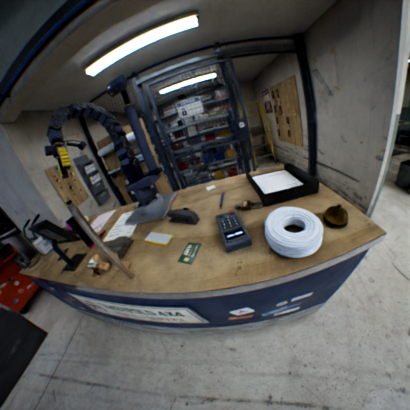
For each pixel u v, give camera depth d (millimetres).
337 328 544
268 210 511
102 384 479
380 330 396
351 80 771
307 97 1417
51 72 524
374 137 789
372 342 374
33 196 965
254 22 819
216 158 2009
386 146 696
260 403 354
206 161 2032
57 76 678
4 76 371
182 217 575
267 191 615
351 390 258
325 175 1751
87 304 580
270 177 727
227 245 388
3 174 801
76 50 490
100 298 465
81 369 548
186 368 605
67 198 1287
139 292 340
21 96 511
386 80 490
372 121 752
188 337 815
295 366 467
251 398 387
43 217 1120
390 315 420
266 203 526
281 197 512
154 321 577
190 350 721
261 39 1081
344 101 969
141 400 418
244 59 1741
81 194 1516
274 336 678
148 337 838
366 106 751
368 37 439
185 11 600
